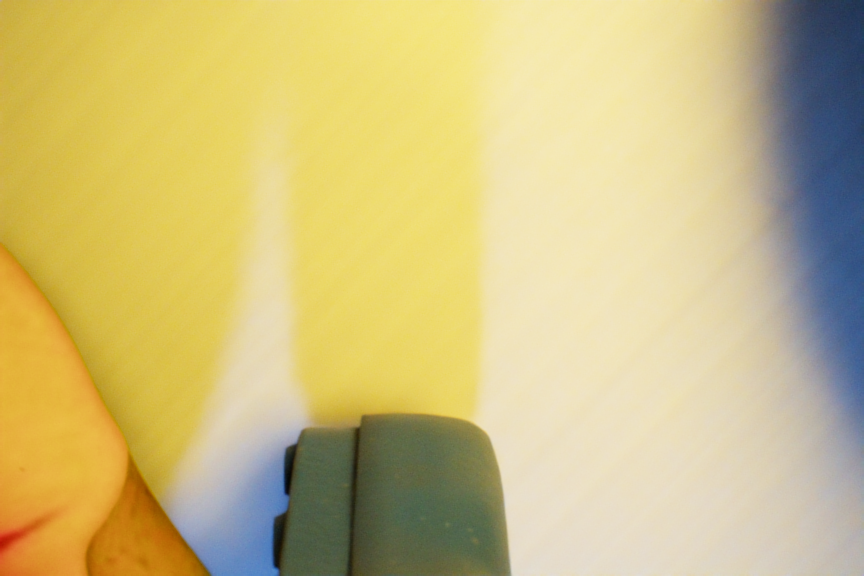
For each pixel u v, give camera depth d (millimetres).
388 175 113
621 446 116
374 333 115
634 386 115
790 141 113
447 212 114
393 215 114
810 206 113
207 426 116
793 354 115
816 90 112
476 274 114
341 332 115
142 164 114
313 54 112
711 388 115
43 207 114
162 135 113
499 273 114
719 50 112
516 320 115
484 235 114
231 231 114
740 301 114
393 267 114
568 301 114
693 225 114
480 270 114
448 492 91
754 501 116
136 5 112
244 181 114
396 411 116
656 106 113
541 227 114
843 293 114
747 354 115
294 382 115
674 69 112
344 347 115
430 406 115
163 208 114
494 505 92
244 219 114
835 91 112
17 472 89
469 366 115
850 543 116
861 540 116
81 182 114
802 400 115
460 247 114
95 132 113
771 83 112
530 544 117
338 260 114
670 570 117
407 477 91
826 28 112
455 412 115
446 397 115
